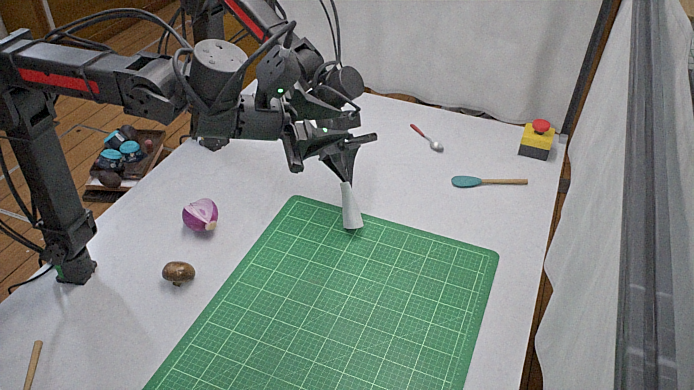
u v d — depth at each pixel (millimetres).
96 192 2335
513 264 1073
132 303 988
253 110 691
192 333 938
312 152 744
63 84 716
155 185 1244
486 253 1091
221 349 914
